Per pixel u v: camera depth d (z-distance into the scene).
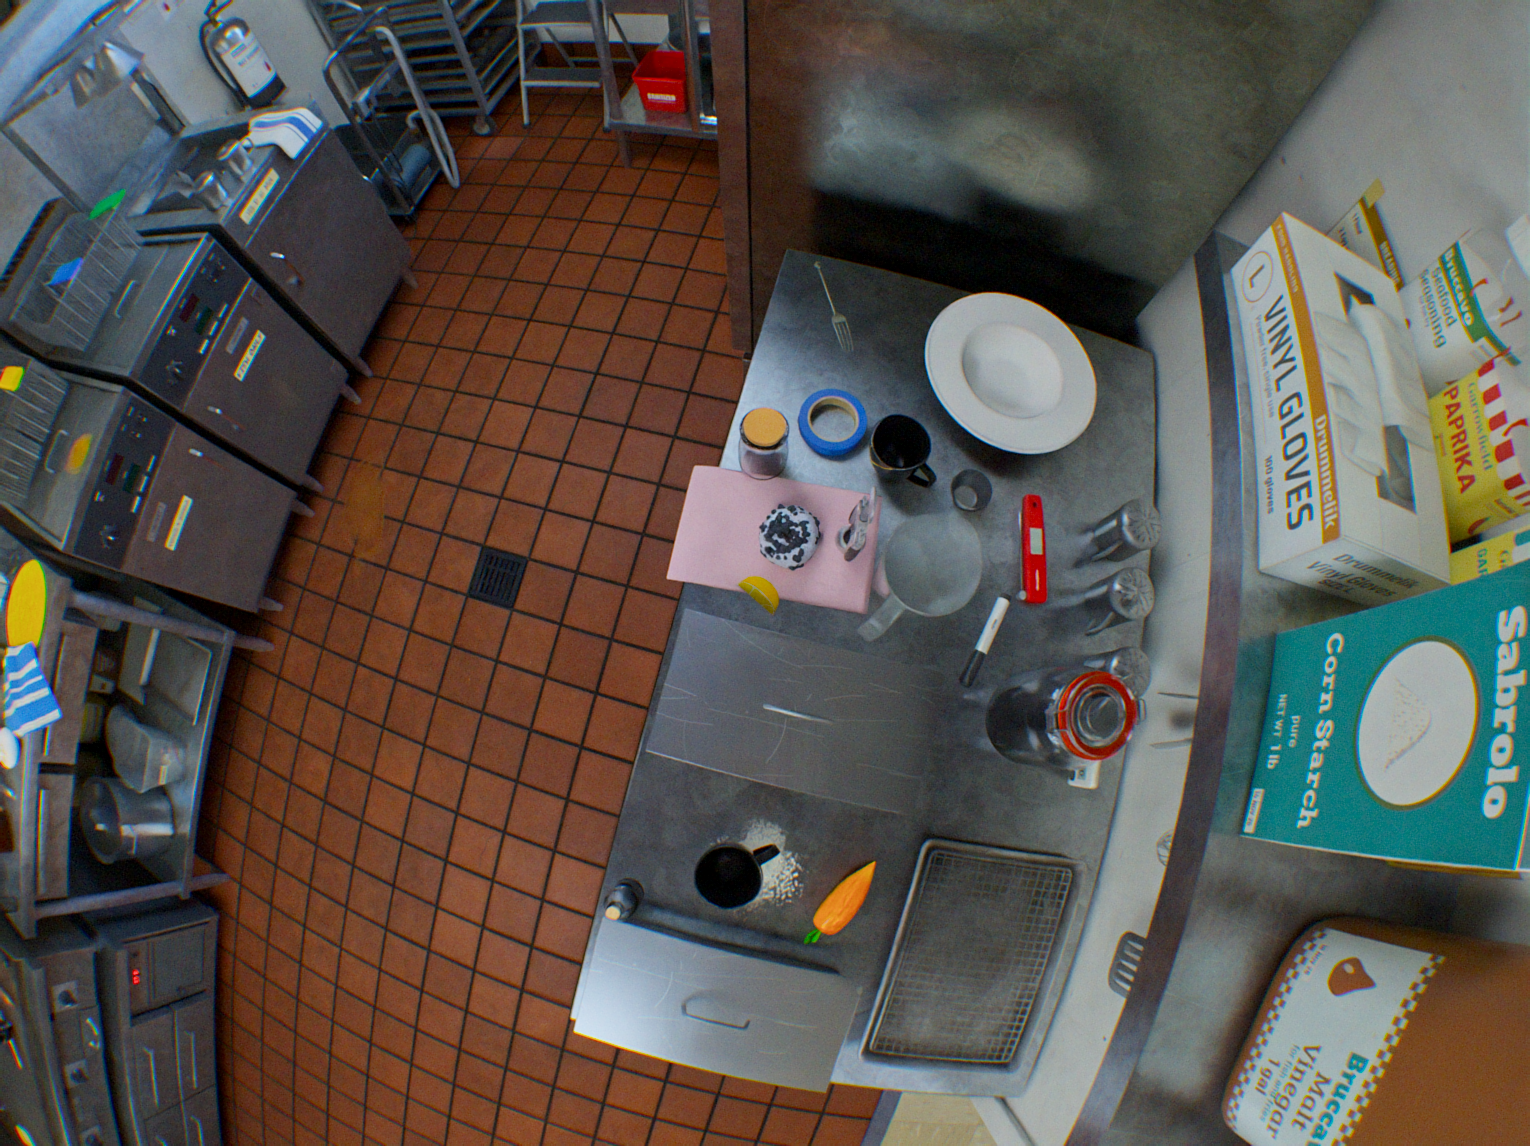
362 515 1.824
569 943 1.505
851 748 0.728
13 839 0.674
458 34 1.713
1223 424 0.362
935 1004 0.696
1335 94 0.440
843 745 0.729
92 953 0.818
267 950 1.442
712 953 0.664
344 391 1.827
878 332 0.946
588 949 0.721
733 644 0.761
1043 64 0.603
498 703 1.679
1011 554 0.856
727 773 0.785
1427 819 0.151
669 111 1.931
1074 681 0.594
